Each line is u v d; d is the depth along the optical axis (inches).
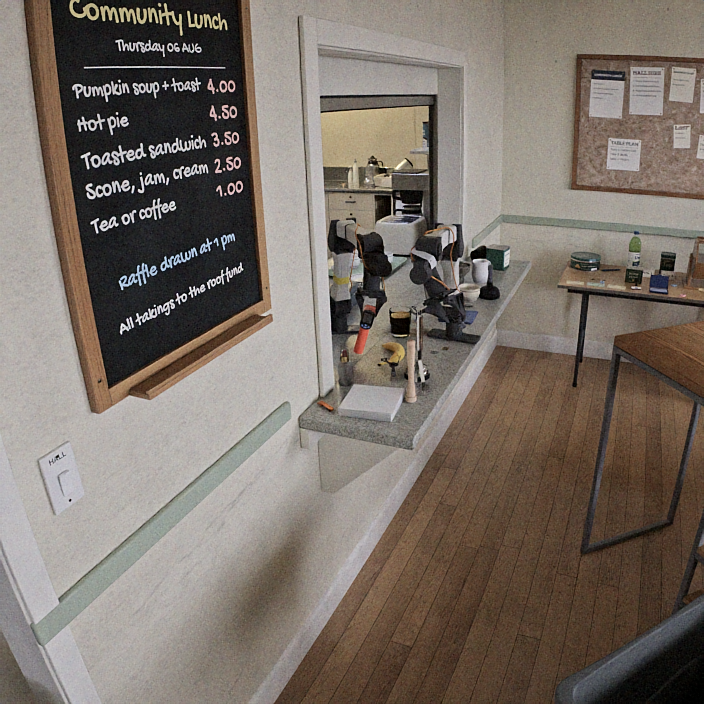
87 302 39.21
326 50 67.82
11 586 36.16
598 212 155.12
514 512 107.82
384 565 96.72
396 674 76.59
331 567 86.31
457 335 91.02
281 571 71.97
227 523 59.90
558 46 143.94
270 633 71.09
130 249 42.79
